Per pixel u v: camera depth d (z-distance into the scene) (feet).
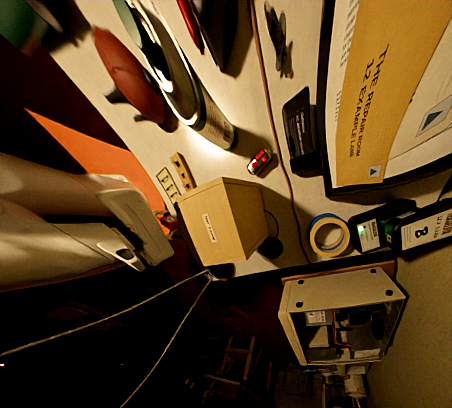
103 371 9.466
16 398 7.696
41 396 8.227
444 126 0.666
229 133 0.751
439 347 1.040
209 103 0.583
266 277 4.556
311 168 0.831
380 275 1.382
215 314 6.454
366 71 0.620
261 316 5.752
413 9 0.573
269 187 1.031
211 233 0.703
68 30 0.840
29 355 8.014
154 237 1.087
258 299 5.209
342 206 0.998
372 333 1.777
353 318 1.779
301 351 1.787
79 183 1.258
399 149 0.712
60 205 1.191
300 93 0.638
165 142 0.951
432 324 1.062
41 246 0.707
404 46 0.594
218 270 1.472
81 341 7.922
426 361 1.187
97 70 0.872
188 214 0.663
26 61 2.828
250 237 0.832
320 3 0.608
